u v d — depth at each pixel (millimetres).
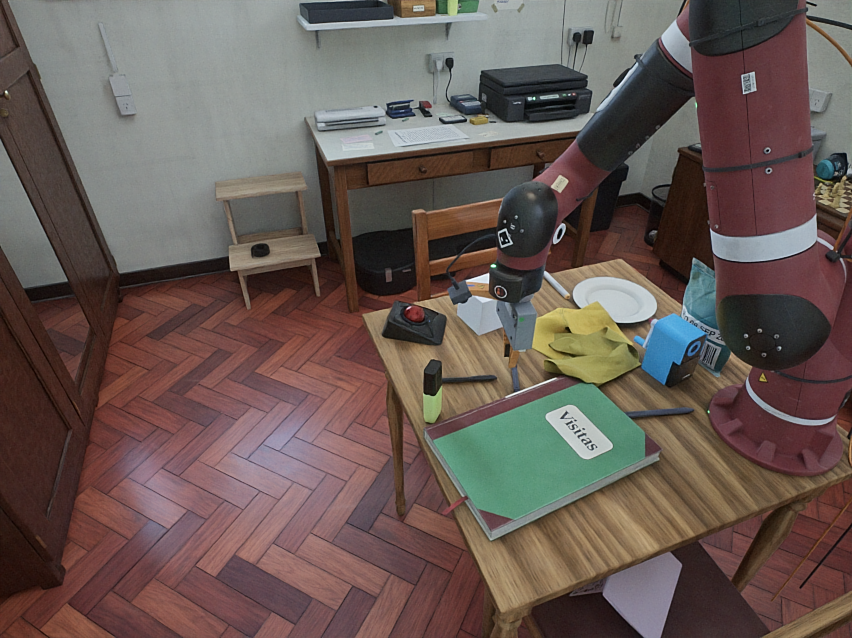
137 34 2137
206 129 2413
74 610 1439
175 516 1664
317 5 2260
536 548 784
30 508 1365
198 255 2736
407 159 2152
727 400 987
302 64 2384
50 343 1671
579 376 1023
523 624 1404
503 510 803
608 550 781
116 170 2393
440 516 1659
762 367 691
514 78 2409
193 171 2497
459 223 1419
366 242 2748
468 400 1025
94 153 2328
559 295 1307
